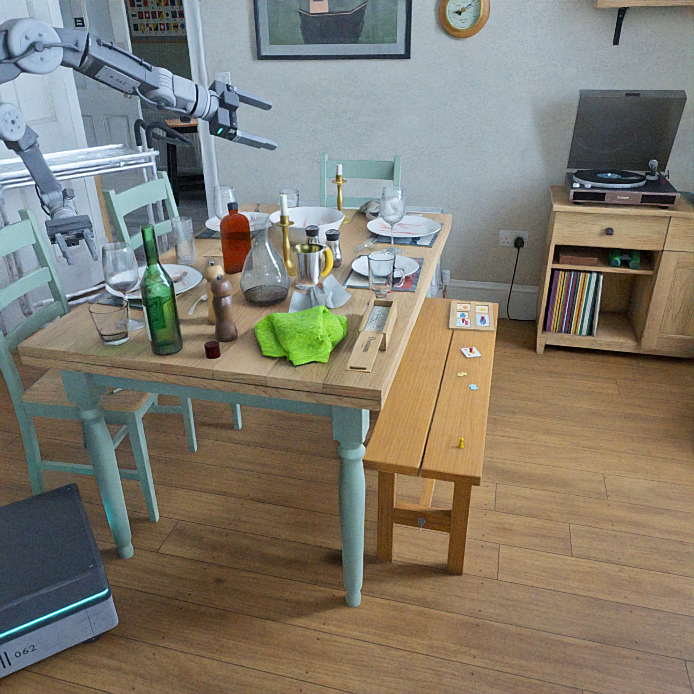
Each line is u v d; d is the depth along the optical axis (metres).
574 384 2.736
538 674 1.509
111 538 1.939
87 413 1.606
